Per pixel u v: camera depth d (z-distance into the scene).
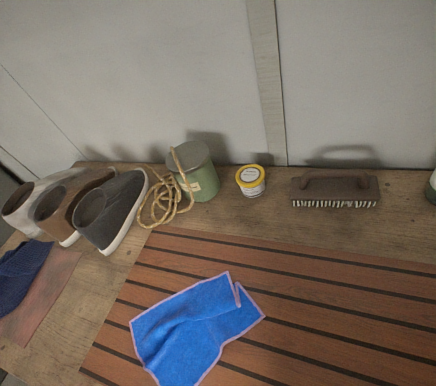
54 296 0.583
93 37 0.523
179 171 0.547
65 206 0.630
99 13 0.479
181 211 0.628
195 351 0.429
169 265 0.551
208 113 0.591
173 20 0.449
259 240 0.529
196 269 0.527
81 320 0.527
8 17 0.547
